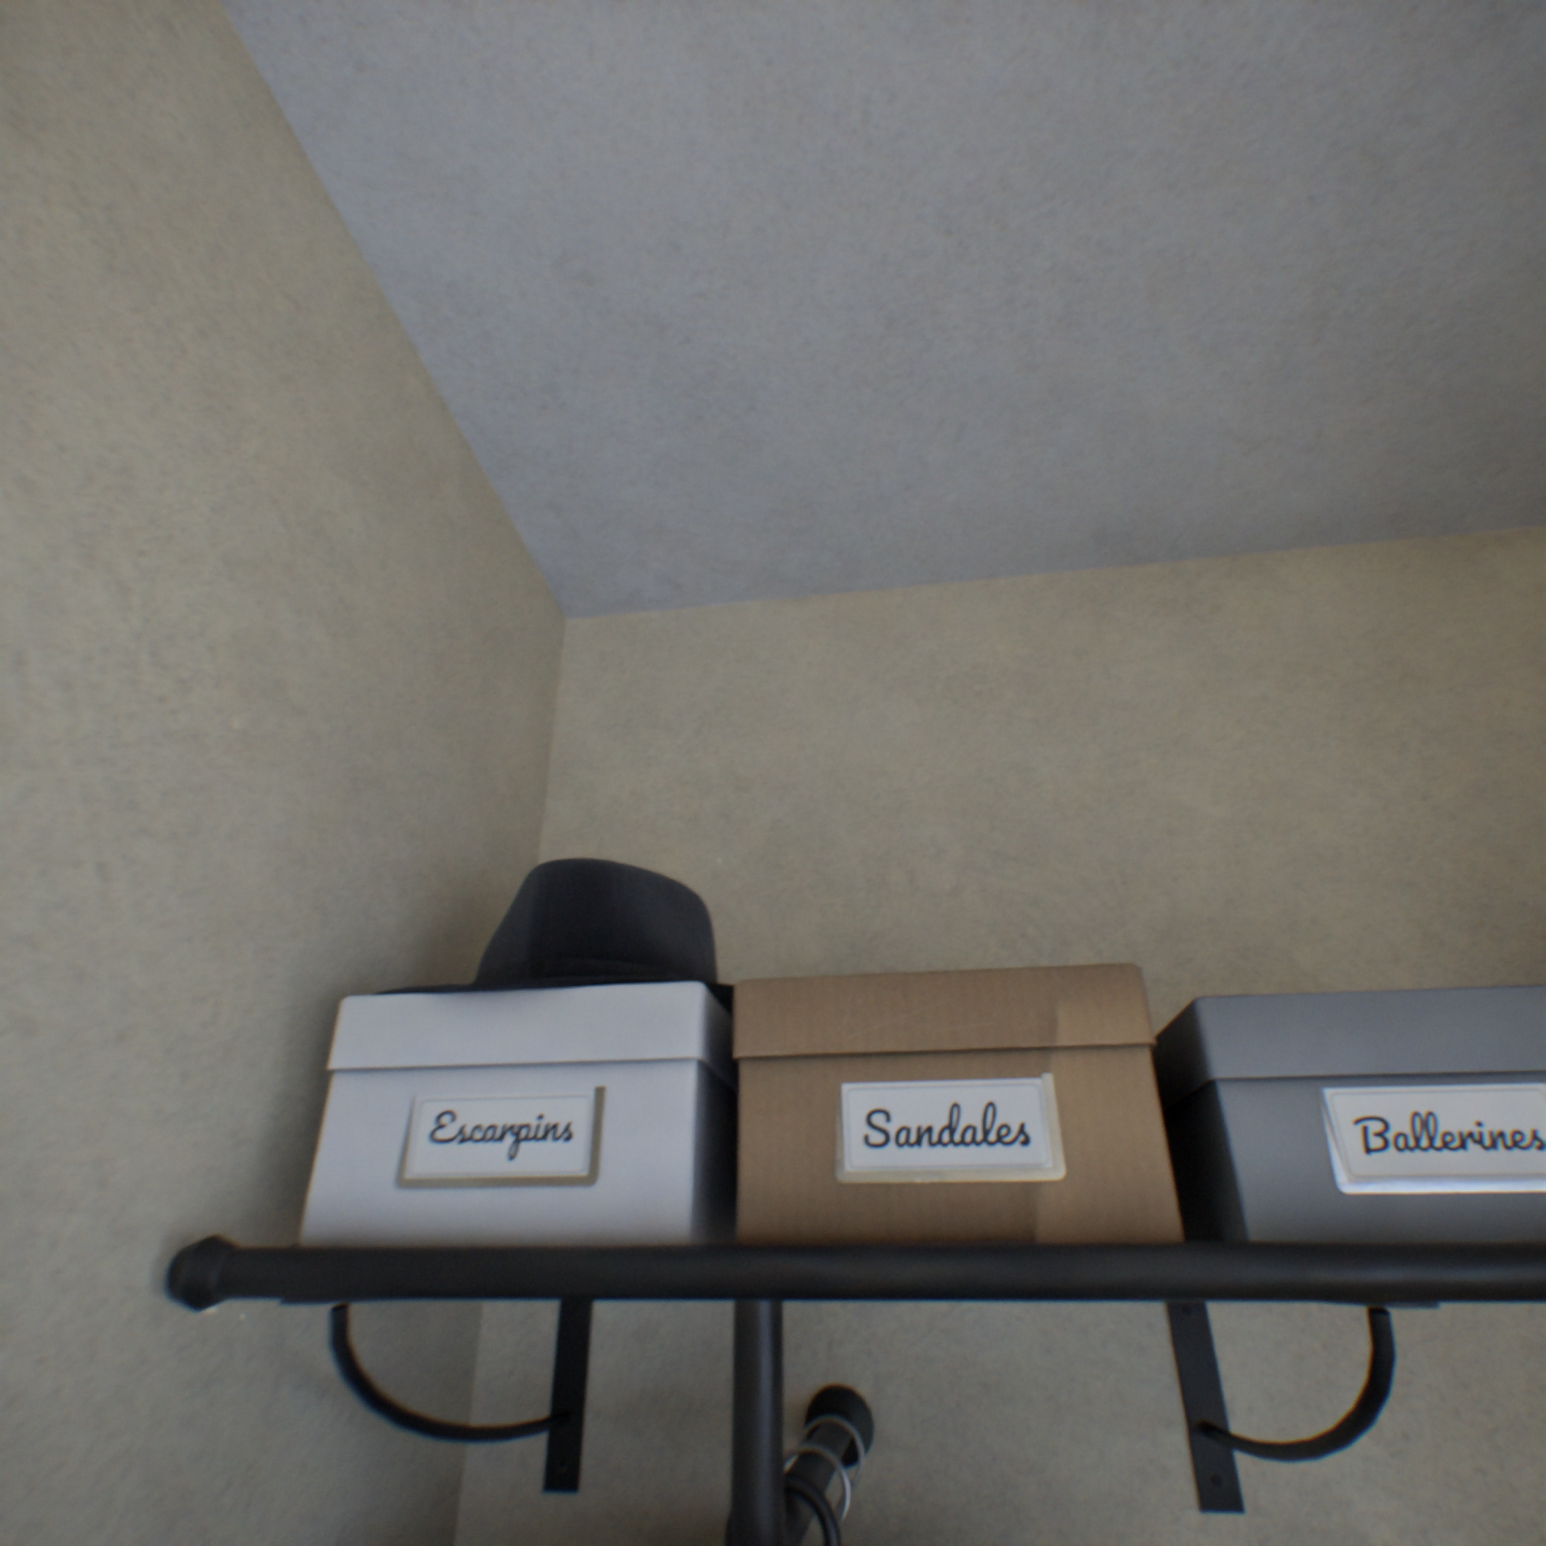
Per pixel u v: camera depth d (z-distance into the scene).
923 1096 0.454
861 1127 0.451
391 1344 0.644
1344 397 0.824
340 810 0.629
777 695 1.011
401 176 0.656
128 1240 0.439
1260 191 0.666
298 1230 0.558
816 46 0.587
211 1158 0.494
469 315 0.752
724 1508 0.693
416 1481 0.663
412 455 0.762
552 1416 0.702
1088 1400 0.690
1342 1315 0.691
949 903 0.878
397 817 0.700
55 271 0.437
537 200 0.671
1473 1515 0.631
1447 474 0.904
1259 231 0.692
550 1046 0.489
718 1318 0.750
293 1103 0.561
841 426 0.851
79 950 0.424
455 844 0.788
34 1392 0.388
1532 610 0.926
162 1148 0.462
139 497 0.477
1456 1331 0.677
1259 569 0.994
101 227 0.465
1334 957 0.805
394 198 0.670
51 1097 0.405
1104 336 0.770
